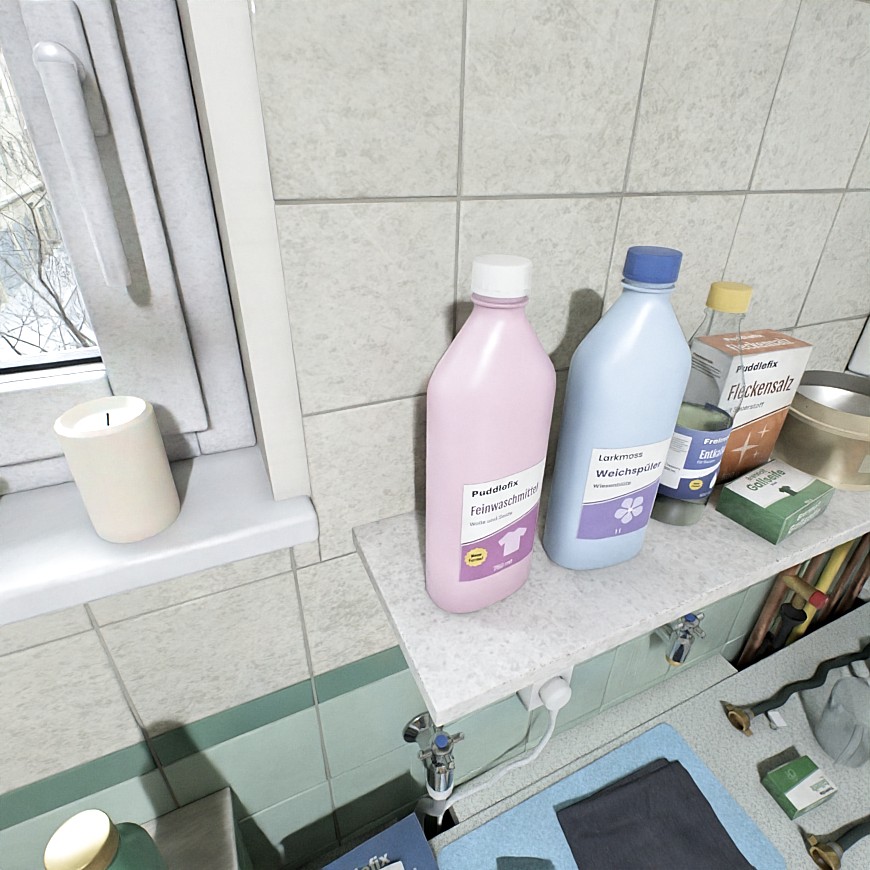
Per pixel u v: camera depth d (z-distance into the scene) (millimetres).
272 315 362
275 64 292
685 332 545
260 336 366
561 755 840
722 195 480
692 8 383
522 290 288
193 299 422
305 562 467
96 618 403
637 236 459
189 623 443
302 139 314
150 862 348
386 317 392
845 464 531
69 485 444
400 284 384
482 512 341
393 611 389
